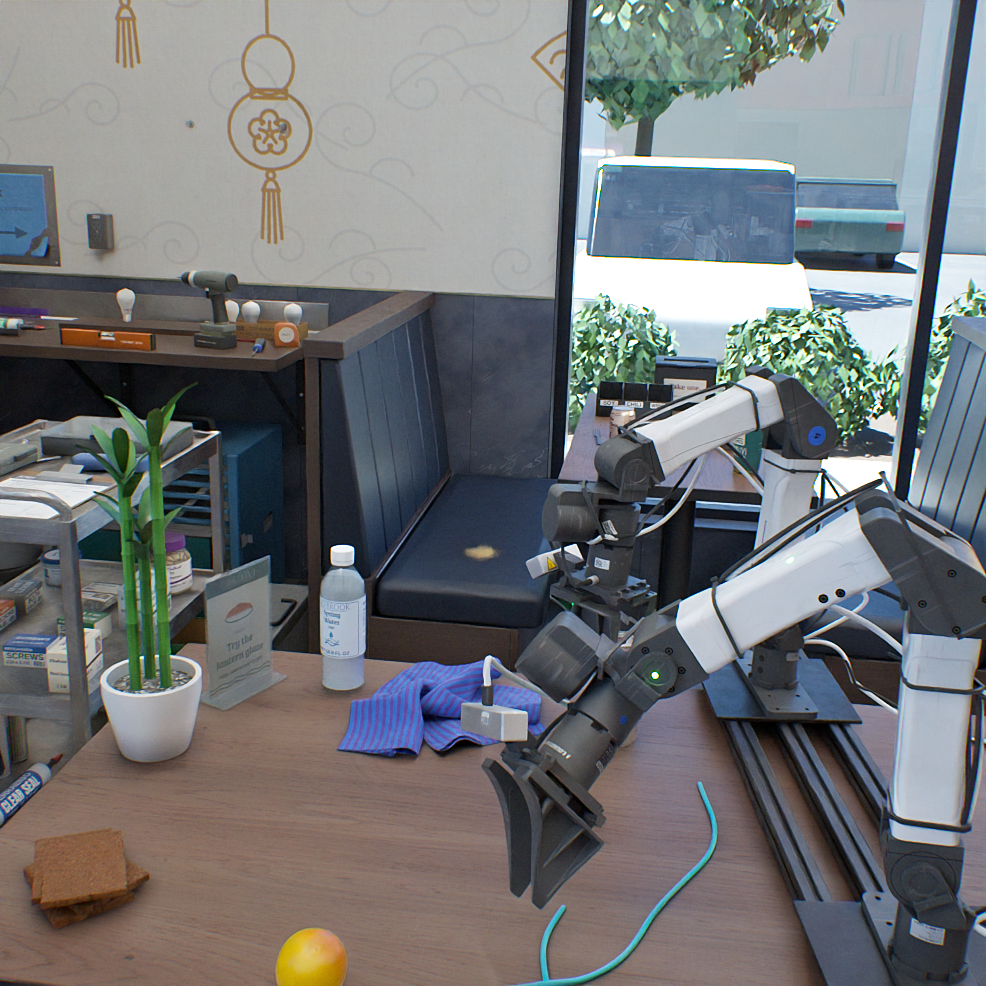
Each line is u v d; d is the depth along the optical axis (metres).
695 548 3.979
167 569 2.658
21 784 2.442
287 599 3.457
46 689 2.211
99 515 2.146
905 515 0.990
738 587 1.005
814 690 1.637
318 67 3.745
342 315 3.943
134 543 1.417
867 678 2.822
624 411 3.031
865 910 1.150
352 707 1.560
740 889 1.245
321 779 1.435
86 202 3.982
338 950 1.037
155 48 3.807
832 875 1.275
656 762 1.501
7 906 1.181
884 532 0.935
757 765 1.451
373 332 3.067
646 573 4.030
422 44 3.678
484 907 1.201
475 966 1.114
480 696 1.660
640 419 1.507
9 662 2.302
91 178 3.957
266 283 3.950
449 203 3.800
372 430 3.054
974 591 0.931
